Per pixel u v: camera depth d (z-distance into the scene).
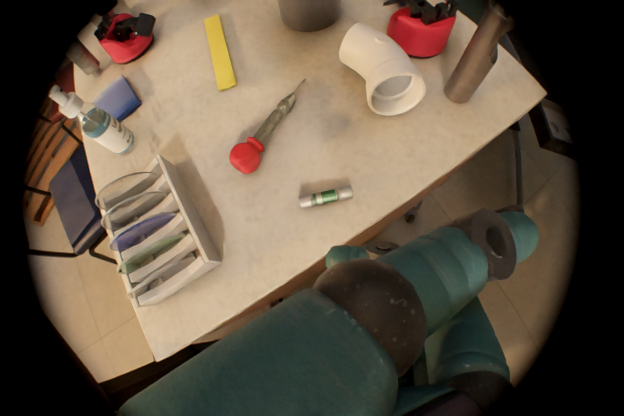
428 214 1.112
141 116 0.304
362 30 0.241
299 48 0.305
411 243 0.052
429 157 0.248
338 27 0.310
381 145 0.257
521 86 0.260
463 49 0.282
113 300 1.155
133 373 0.543
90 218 0.797
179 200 0.231
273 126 0.261
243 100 0.291
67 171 0.869
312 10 0.278
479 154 1.162
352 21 0.311
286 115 0.279
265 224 0.247
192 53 0.325
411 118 0.262
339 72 0.288
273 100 0.287
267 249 0.240
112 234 0.230
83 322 1.138
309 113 0.277
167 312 0.233
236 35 0.325
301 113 0.278
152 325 0.231
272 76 0.297
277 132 0.274
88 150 0.301
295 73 0.294
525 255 0.059
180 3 0.366
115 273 1.193
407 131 0.258
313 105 0.279
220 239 0.248
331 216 0.242
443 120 0.258
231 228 0.250
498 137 1.175
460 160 0.244
